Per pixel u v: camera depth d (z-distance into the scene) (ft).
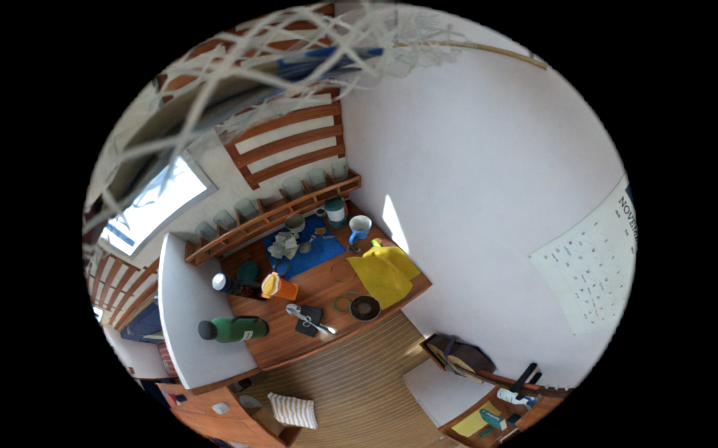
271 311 1.722
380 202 1.977
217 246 1.574
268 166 1.508
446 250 1.382
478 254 1.044
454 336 1.996
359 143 1.532
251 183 1.530
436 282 1.839
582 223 0.255
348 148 1.789
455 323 1.872
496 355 1.166
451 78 0.382
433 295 2.088
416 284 1.921
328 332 1.600
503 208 0.691
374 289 1.901
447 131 0.696
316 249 2.231
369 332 4.049
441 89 0.488
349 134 1.559
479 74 0.253
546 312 0.537
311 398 2.652
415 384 2.389
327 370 3.323
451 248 1.305
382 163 1.452
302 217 2.346
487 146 0.560
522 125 0.316
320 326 1.641
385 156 1.344
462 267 1.285
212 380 0.541
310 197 1.796
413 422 1.893
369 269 2.024
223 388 1.173
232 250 2.175
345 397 2.742
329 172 2.094
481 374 1.077
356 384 3.044
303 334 1.574
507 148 0.470
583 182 0.185
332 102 1.185
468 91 0.389
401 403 2.514
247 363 1.160
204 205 1.329
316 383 3.025
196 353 0.655
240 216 1.664
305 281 1.973
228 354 1.027
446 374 2.181
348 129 1.503
